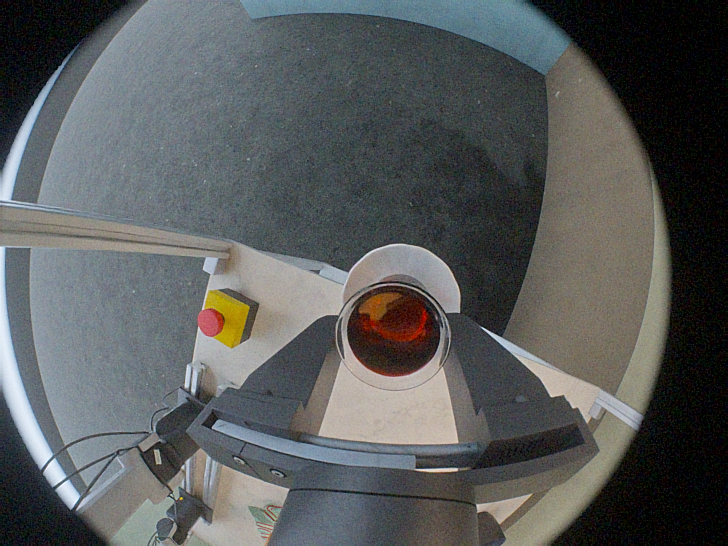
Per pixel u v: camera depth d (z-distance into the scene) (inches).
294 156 48.93
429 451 2.14
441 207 43.11
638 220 10.99
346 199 47.08
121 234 6.30
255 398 2.89
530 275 37.69
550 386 9.83
